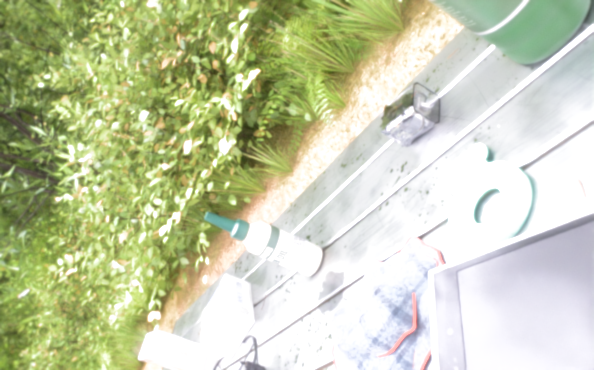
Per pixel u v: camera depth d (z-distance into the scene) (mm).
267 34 2700
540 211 319
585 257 213
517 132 369
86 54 4480
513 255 243
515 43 366
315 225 639
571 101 334
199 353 825
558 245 226
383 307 365
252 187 2711
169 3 2604
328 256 568
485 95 424
